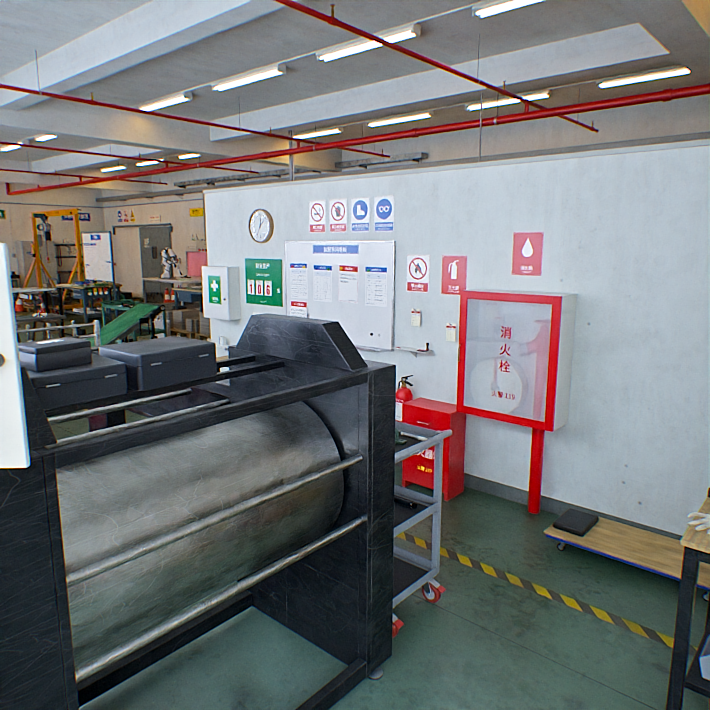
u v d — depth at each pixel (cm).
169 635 241.1
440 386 421.3
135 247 1763.6
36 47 590.6
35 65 632.1
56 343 174.0
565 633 260.5
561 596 287.6
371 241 442.3
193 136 925.6
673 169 306.1
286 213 501.6
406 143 1080.1
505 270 376.0
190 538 168.8
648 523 338.8
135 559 156.2
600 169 329.8
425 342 424.7
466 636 258.6
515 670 237.9
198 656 246.1
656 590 292.8
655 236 316.0
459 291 399.9
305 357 221.0
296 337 222.8
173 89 751.2
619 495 347.6
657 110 805.1
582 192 337.9
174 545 164.9
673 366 318.9
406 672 236.9
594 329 344.0
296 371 229.8
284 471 198.1
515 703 220.9
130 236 1774.1
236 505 171.7
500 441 395.2
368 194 440.6
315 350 216.9
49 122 764.2
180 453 179.6
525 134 931.0
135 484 164.3
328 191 466.6
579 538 325.1
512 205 366.9
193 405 305.8
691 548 182.0
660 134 806.6
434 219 405.6
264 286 531.6
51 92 644.6
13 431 83.3
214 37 562.2
